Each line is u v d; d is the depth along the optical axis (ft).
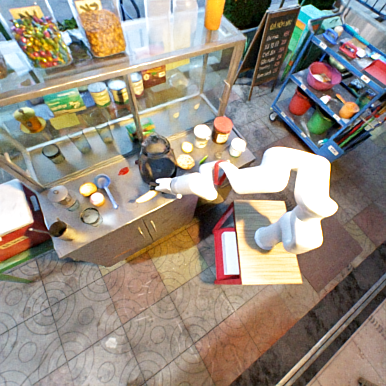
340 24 8.439
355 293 5.656
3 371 4.155
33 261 5.071
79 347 4.459
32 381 4.141
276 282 3.175
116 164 3.397
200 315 4.991
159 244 5.608
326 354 4.946
